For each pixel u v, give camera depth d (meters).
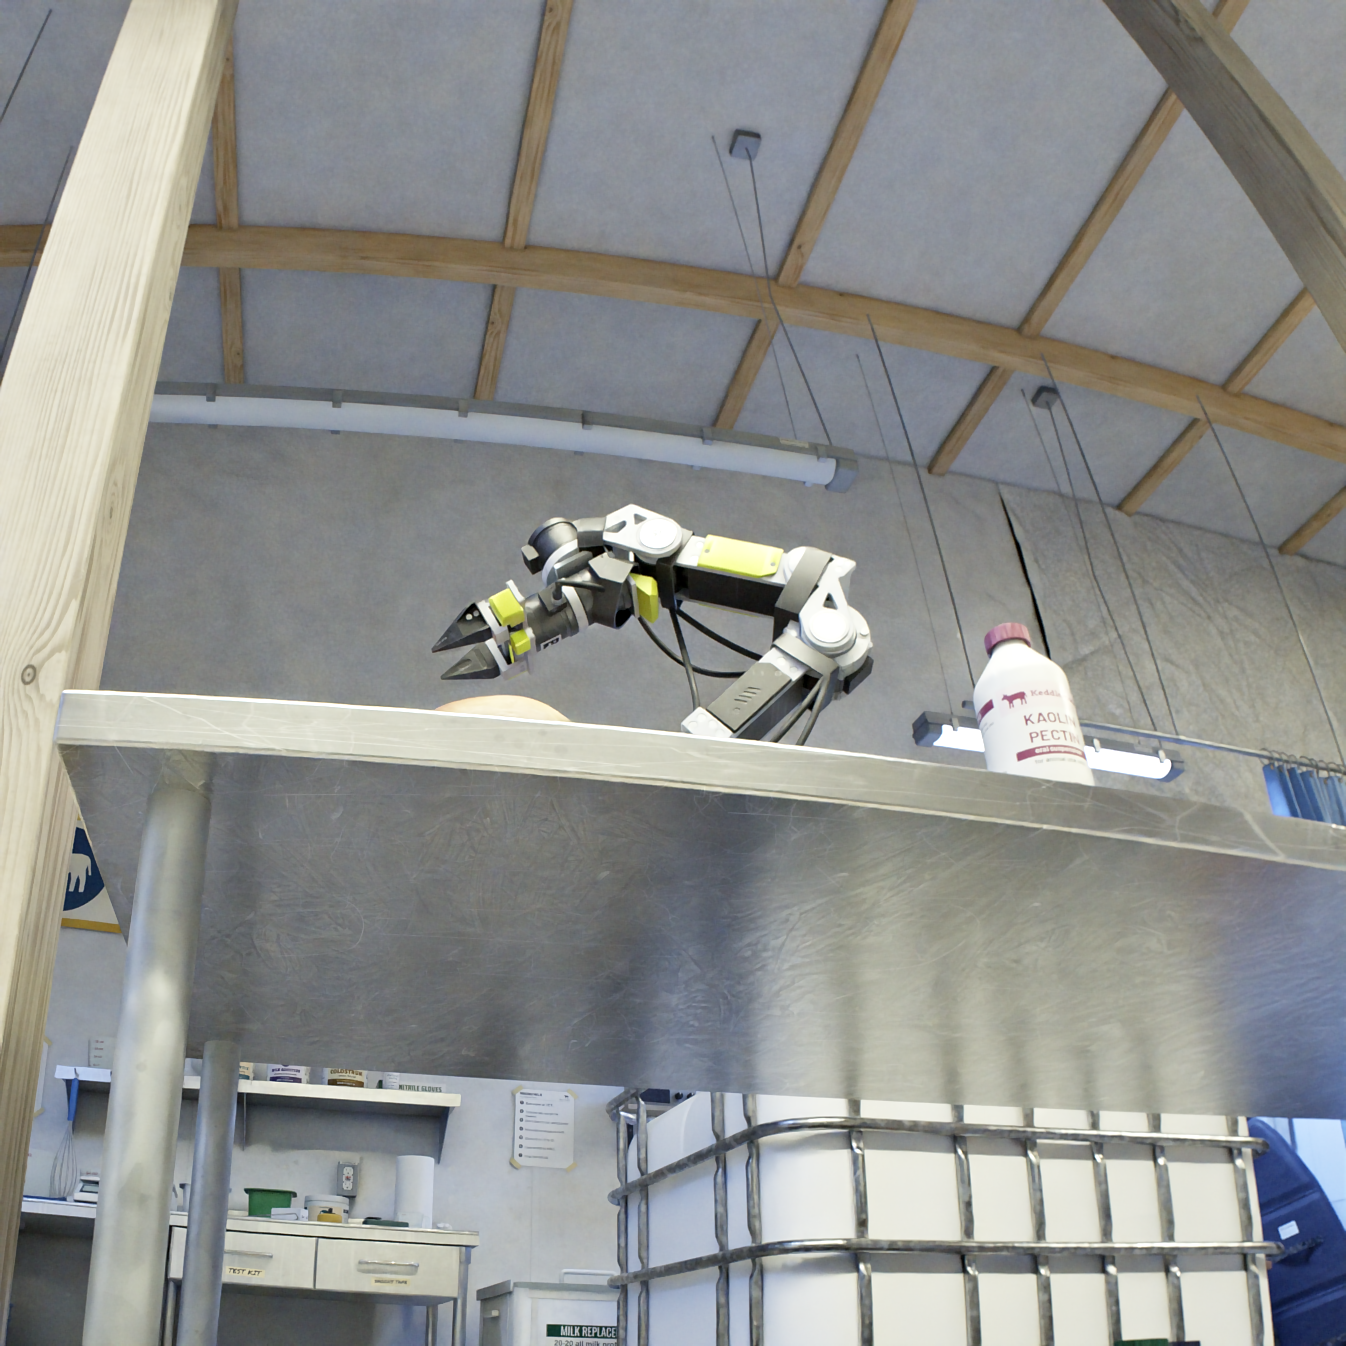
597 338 4.528
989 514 4.839
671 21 3.116
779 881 0.718
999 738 0.707
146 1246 0.578
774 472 2.907
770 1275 1.795
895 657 4.509
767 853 0.681
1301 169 1.433
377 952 0.906
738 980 0.905
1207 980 0.811
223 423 2.960
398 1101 3.575
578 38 3.232
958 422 4.612
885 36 2.974
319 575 4.600
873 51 3.038
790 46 3.119
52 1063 3.906
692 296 4.044
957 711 4.413
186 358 4.845
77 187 1.222
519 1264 3.674
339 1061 1.242
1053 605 4.657
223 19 1.485
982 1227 1.733
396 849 0.723
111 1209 0.584
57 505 1.033
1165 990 0.842
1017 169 3.357
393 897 0.798
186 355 4.828
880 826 0.632
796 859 0.685
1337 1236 3.110
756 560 0.968
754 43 3.136
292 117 3.650
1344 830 0.612
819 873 0.701
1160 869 0.639
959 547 4.693
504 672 1.103
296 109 3.616
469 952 0.891
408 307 4.482
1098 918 0.720
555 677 4.420
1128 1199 1.758
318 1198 3.569
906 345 4.076
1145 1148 1.792
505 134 3.640
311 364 4.838
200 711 0.627
